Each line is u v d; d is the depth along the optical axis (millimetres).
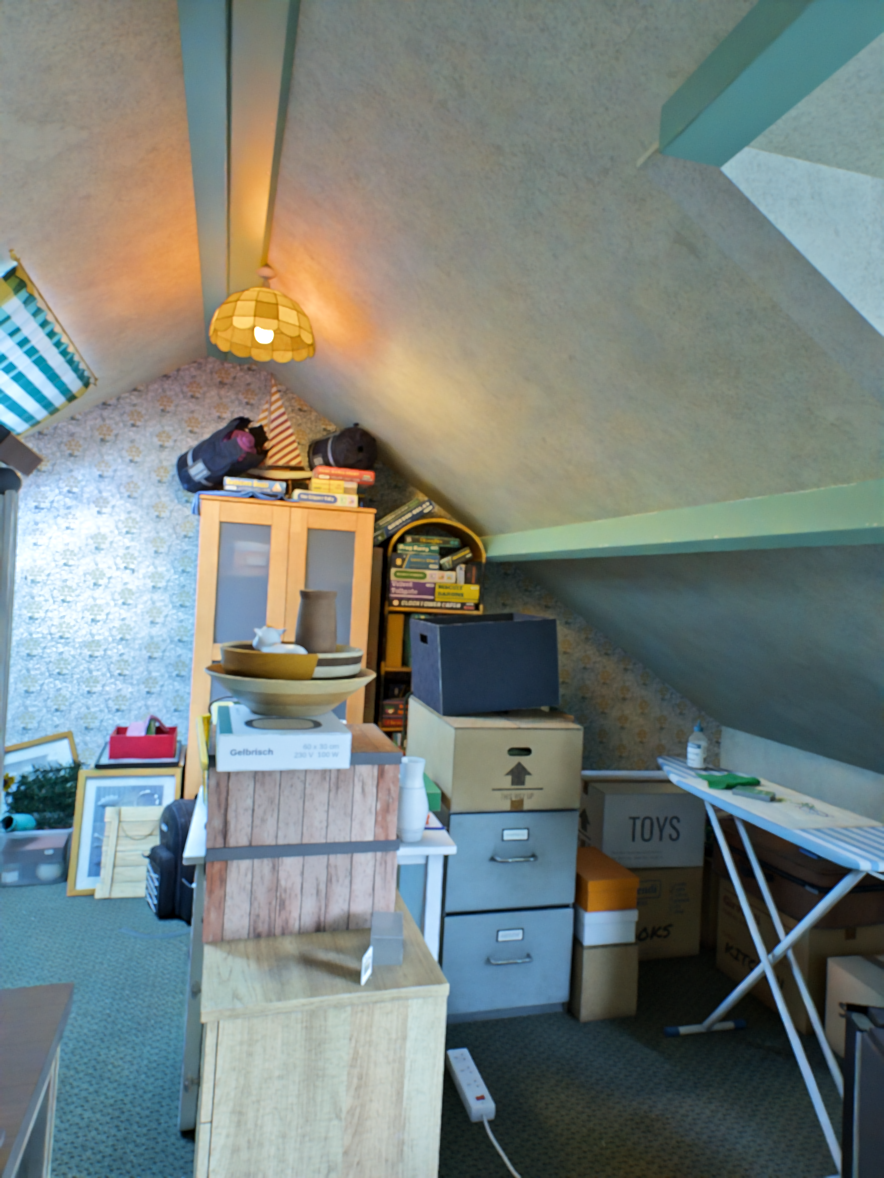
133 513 3851
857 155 1288
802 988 2198
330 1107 1387
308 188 2111
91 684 3812
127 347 3235
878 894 2603
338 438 3684
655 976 2888
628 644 4465
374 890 1645
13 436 653
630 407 2087
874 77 1104
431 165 1701
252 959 1487
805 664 3014
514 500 3393
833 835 1977
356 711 3671
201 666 3465
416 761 2159
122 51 1592
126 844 3378
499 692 2673
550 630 2719
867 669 2695
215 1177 1333
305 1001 1358
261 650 1692
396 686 4009
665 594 3280
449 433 3140
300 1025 1369
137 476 3853
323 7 1492
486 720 2585
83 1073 2181
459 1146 1970
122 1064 2224
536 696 2709
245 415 3995
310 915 1606
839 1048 2475
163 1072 2196
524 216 1658
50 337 2617
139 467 3855
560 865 2573
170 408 3891
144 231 2350
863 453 1675
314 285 2657
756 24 1012
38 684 3746
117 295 2691
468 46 1358
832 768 3996
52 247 2173
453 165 1655
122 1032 2373
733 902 2915
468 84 1433
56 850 3435
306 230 2335
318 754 1466
